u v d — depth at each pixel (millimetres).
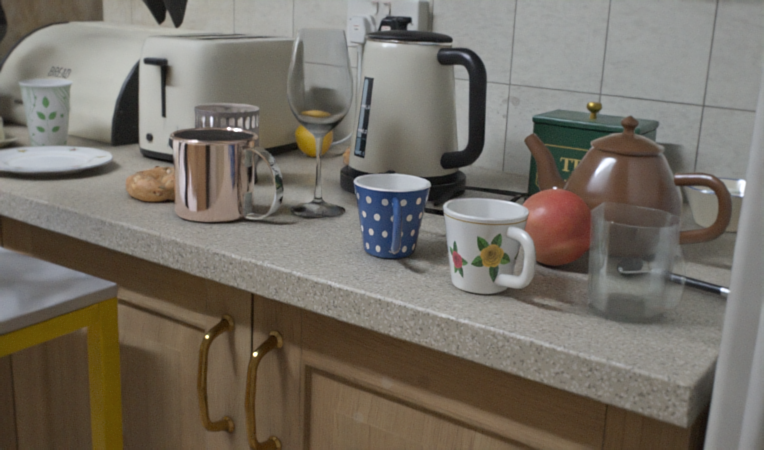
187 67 1287
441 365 823
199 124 1190
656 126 1193
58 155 1327
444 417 843
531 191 1226
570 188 972
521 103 1358
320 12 1551
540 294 832
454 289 835
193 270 952
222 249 927
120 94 1447
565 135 1183
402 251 917
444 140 1182
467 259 812
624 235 936
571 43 1292
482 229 794
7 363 1281
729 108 1180
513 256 818
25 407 1275
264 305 946
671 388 660
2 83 1644
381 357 864
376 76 1163
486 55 1377
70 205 1076
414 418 863
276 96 1412
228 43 1309
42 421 1255
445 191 1182
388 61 1151
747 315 592
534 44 1327
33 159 1296
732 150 1188
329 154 1472
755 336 592
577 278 884
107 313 1008
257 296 950
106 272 1100
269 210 1094
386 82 1155
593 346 714
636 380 676
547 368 719
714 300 837
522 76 1348
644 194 927
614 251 954
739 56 1160
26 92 1351
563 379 713
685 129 1220
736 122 1178
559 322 763
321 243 964
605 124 1150
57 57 1588
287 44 1424
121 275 1083
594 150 967
